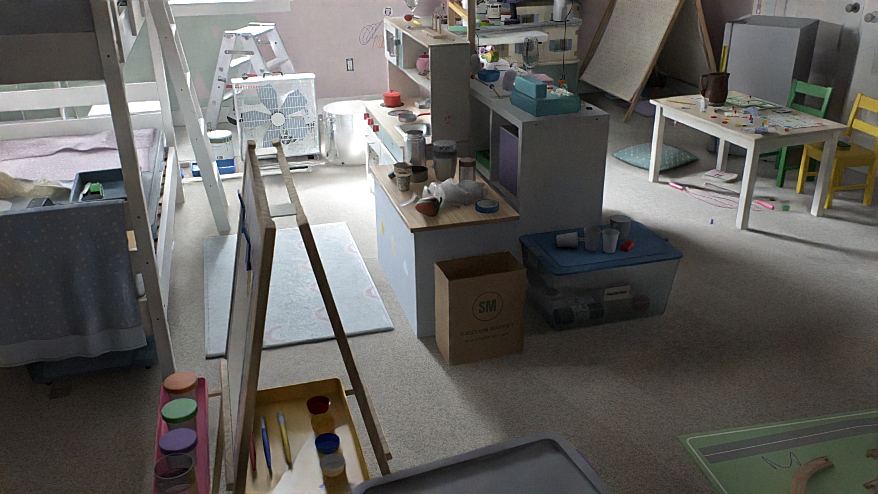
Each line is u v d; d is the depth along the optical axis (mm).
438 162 3272
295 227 4113
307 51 6117
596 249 3125
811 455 2388
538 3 6304
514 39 5229
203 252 3847
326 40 6124
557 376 2811
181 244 3941
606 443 2462
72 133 4187
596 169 3284
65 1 2278
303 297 3383
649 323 3153
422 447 2454
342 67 6244
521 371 2843
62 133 4173
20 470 2376
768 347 2975
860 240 3888
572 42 6351
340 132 4955
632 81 6013
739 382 2763
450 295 2758
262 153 1576
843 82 5100
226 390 1691
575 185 3286
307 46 6102
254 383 1307
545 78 3488
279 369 2874
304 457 1690
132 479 2333
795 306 3270
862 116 4730
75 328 2611
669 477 2314
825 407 2622
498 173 3579
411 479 1349
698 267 3626
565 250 3128
